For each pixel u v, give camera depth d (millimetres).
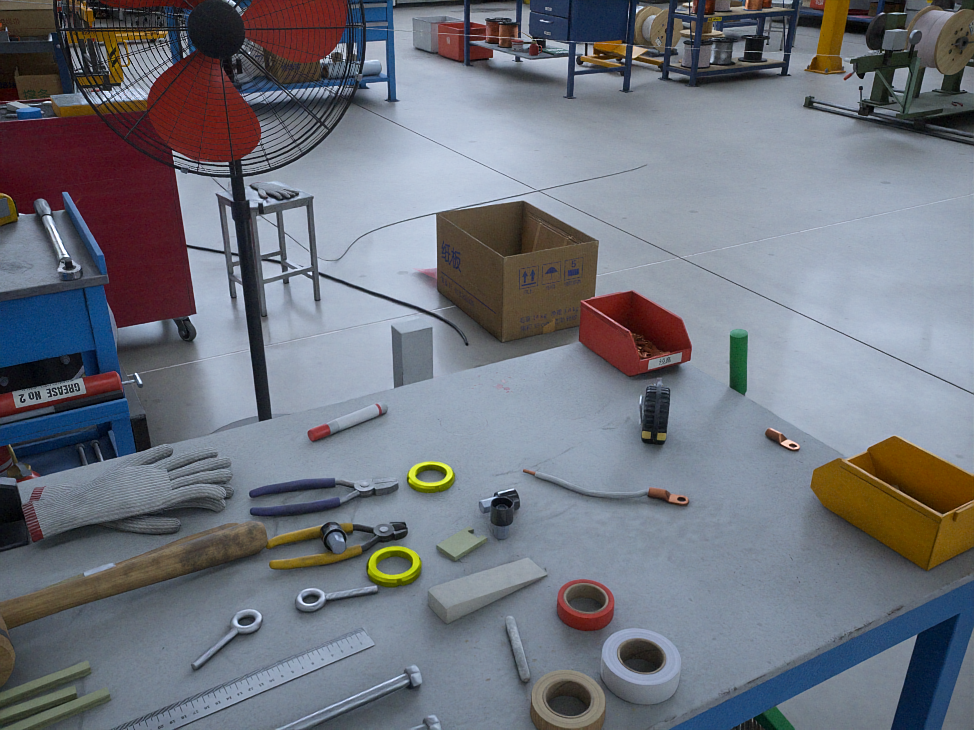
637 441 1235
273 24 2069
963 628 1072
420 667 872
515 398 1338
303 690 847
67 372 2399
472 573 992
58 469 2216
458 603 921
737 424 1277
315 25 2087
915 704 1138
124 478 1087
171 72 2046
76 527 1031
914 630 998
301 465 1177
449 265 3617
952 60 6088
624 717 822
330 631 914
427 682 856
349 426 1256
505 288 3250
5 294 1681
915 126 6325
